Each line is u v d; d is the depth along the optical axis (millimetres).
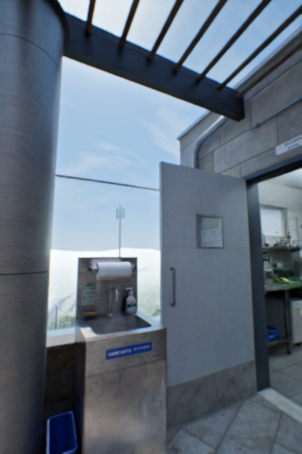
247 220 2099
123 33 1567
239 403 1821
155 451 1124
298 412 1719
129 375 1108
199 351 1700
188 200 1811
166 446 1153
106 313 1523
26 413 958
